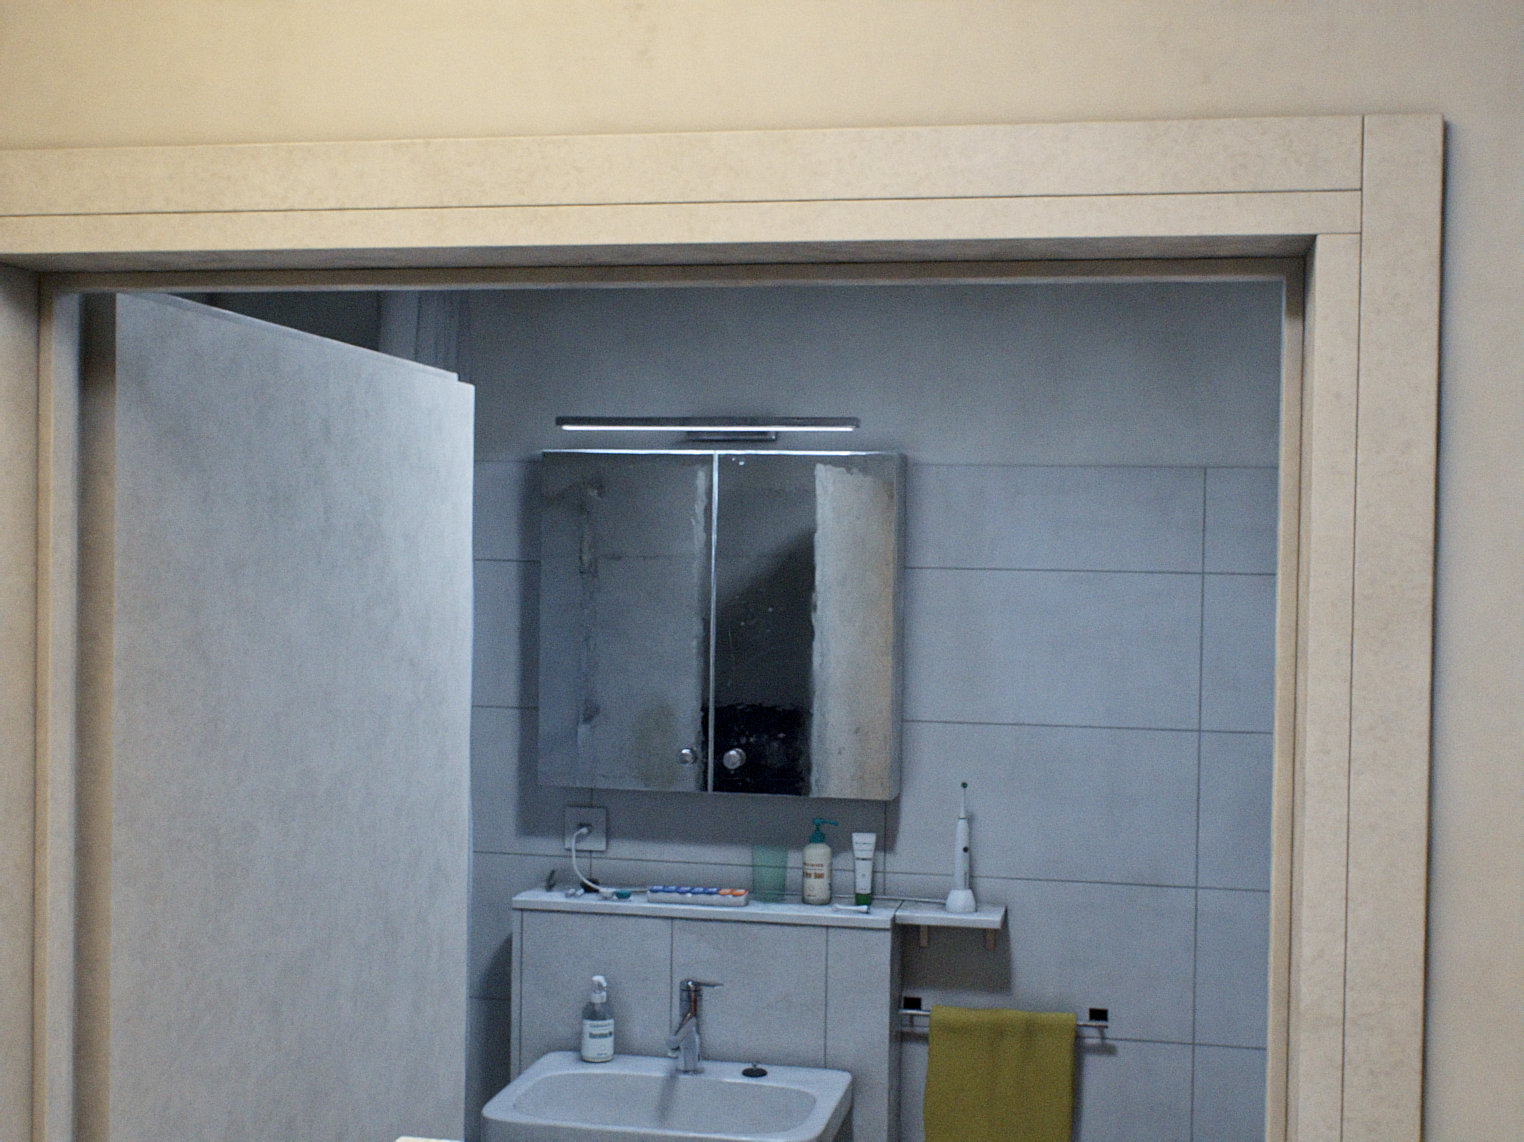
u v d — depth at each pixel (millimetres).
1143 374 3680
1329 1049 1145
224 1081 1700
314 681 1883
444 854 2281
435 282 1341
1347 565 1139
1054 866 3723
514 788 3934
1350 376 1137
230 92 1285
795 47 1210
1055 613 3714
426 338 3546
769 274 1295
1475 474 1135
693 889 3709
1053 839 3722
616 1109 3566
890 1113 3638
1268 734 3640
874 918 3589
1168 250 1212
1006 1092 3681
